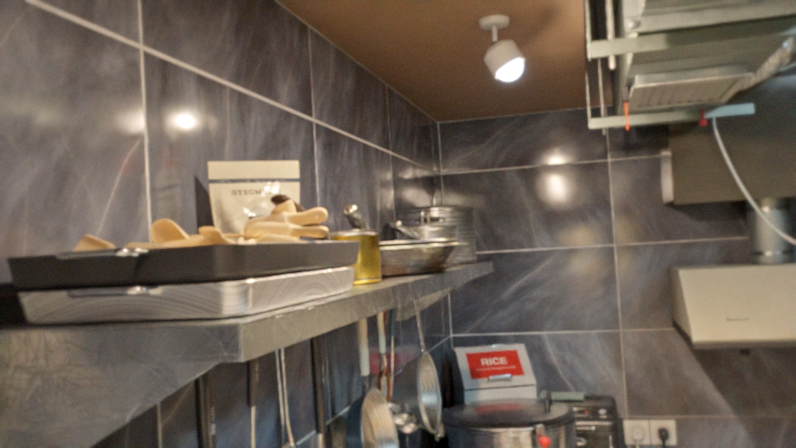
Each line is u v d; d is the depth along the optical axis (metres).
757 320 2.090
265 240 0.823
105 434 0.632
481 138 2.797
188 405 0.990
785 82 2.239
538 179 2.741
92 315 0.636
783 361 2.526
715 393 2.577
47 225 0.755
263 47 1.304
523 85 2.258
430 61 1.898
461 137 2.816
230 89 1.170
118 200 0.872
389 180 2.080
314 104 1.535
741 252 2.565
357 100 1.832
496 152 2.782
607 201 2.679
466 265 1.745
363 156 1.850
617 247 2.667
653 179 2.641
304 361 1.391
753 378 2.548
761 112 2.254
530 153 2.751
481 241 2.789
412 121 2.412
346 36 1.633
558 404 2.195
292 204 0.882
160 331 0.583
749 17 1.125
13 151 0.716
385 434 1.542
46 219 0.754
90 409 0.636
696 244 2.602
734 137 2.271
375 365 1.832
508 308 2.760
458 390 2.540
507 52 1.535
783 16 1.215
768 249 2.335
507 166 2.771
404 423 1.619
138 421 0.881
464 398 2.432
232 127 1.168
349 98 1.770
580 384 2.690
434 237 1.643
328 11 1.457
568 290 2.707
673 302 2.541
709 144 2.289
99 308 0.634
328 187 1.584
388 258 1.295
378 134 2.000
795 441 2.512
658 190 2.636
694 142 2.300
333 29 1.576
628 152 2.664
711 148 2.287
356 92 1.829
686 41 1.251
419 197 2.438
